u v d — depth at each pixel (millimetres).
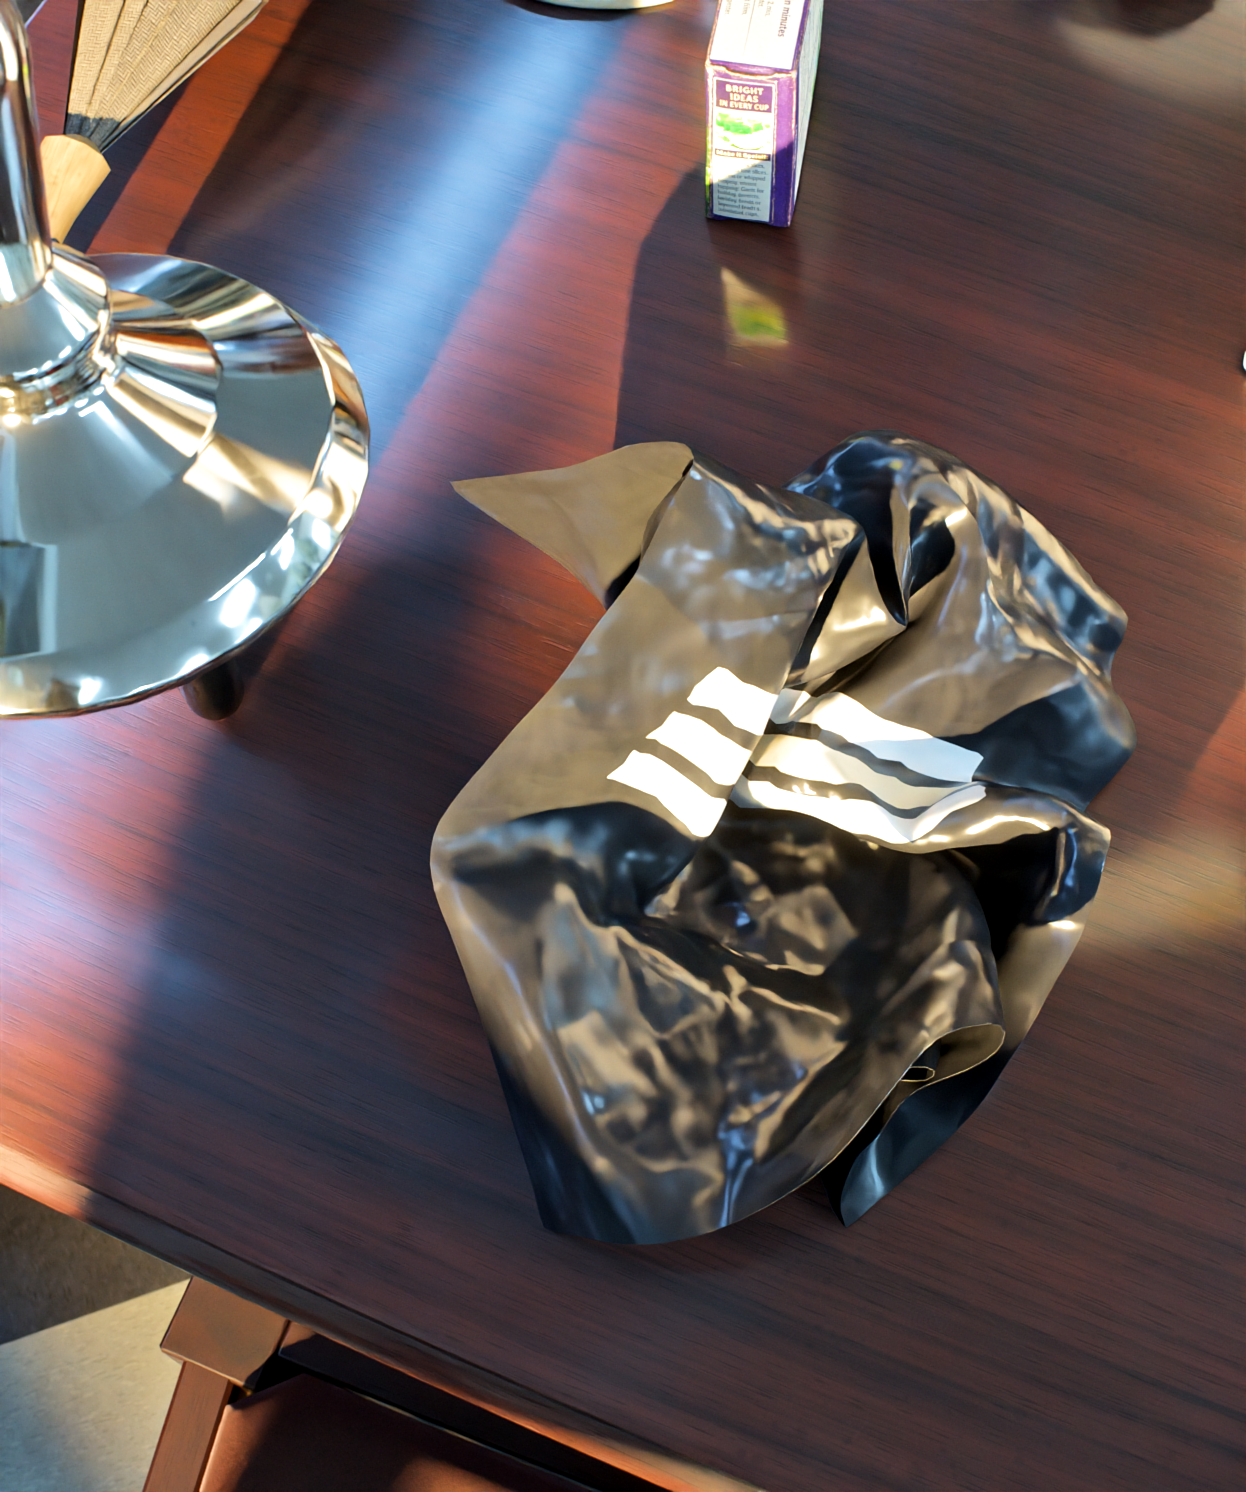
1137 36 710
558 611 624
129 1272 1306
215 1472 808
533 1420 543
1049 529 633
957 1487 524
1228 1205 551
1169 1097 563
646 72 706
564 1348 540
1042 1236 549
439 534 635
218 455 367
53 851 597
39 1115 567
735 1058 540
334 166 692
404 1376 843
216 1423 837
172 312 383
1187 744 604
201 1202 557
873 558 566
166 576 358
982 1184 555
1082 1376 535
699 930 579
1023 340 660
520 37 713
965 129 694
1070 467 641
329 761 606
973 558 562
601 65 707
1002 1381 535
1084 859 538
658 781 555
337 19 718
